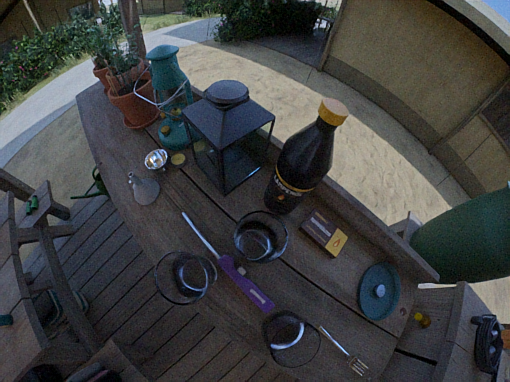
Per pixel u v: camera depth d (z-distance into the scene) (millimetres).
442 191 1617
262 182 408
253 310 262
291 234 351
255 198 385
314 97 2087
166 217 334
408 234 869
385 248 327
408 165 1727
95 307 636
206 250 313
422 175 1689
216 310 254
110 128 439
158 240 306
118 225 979
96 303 653
